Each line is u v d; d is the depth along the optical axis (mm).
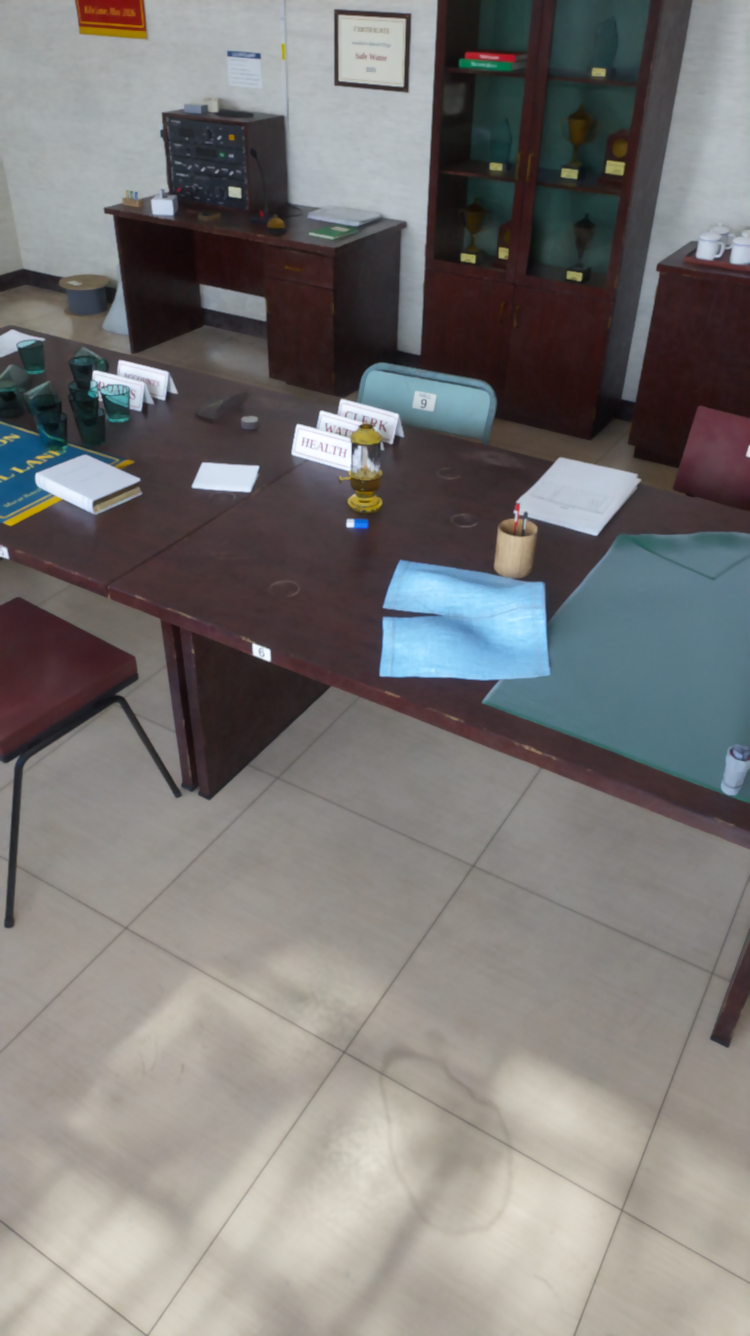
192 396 2881
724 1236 1729
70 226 5966
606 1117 1901
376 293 4815
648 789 1564
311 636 1891
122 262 5078
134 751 2732
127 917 2266
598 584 2068
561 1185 1794
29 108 5669
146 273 5249
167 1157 1820
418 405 2982
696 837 2511
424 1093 1933
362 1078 1956
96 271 6043
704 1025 2069
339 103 4690
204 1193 1769
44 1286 1641
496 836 2499
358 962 2179
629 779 1582
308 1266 1675
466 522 2282
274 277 4614
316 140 4848
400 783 2650
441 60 3970
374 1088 1939
